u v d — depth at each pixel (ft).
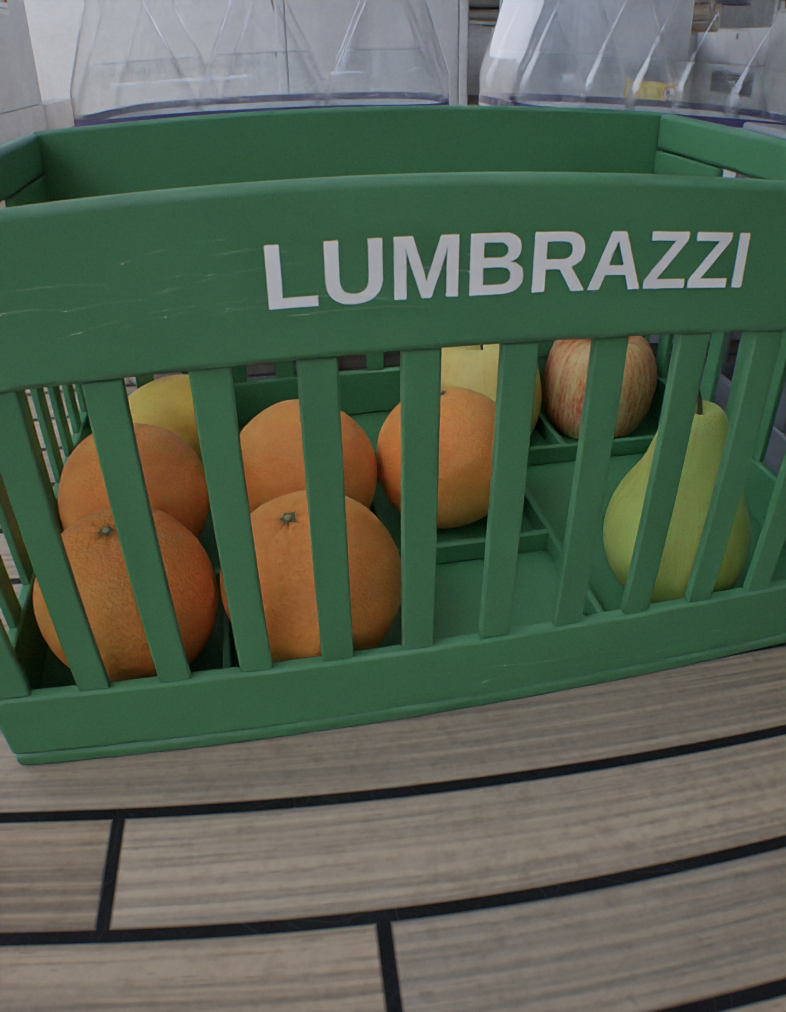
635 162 1.482
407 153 1.395
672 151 1.411
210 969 0.700
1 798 0.869
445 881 0.789
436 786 0.900
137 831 0.840
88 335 0.624
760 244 0.697
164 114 1.505
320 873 0.800
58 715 0.869
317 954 0.717
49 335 0.617
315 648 0.925
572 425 1.554
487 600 0.900
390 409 1.704
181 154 1.315
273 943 0.727
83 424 1.456
